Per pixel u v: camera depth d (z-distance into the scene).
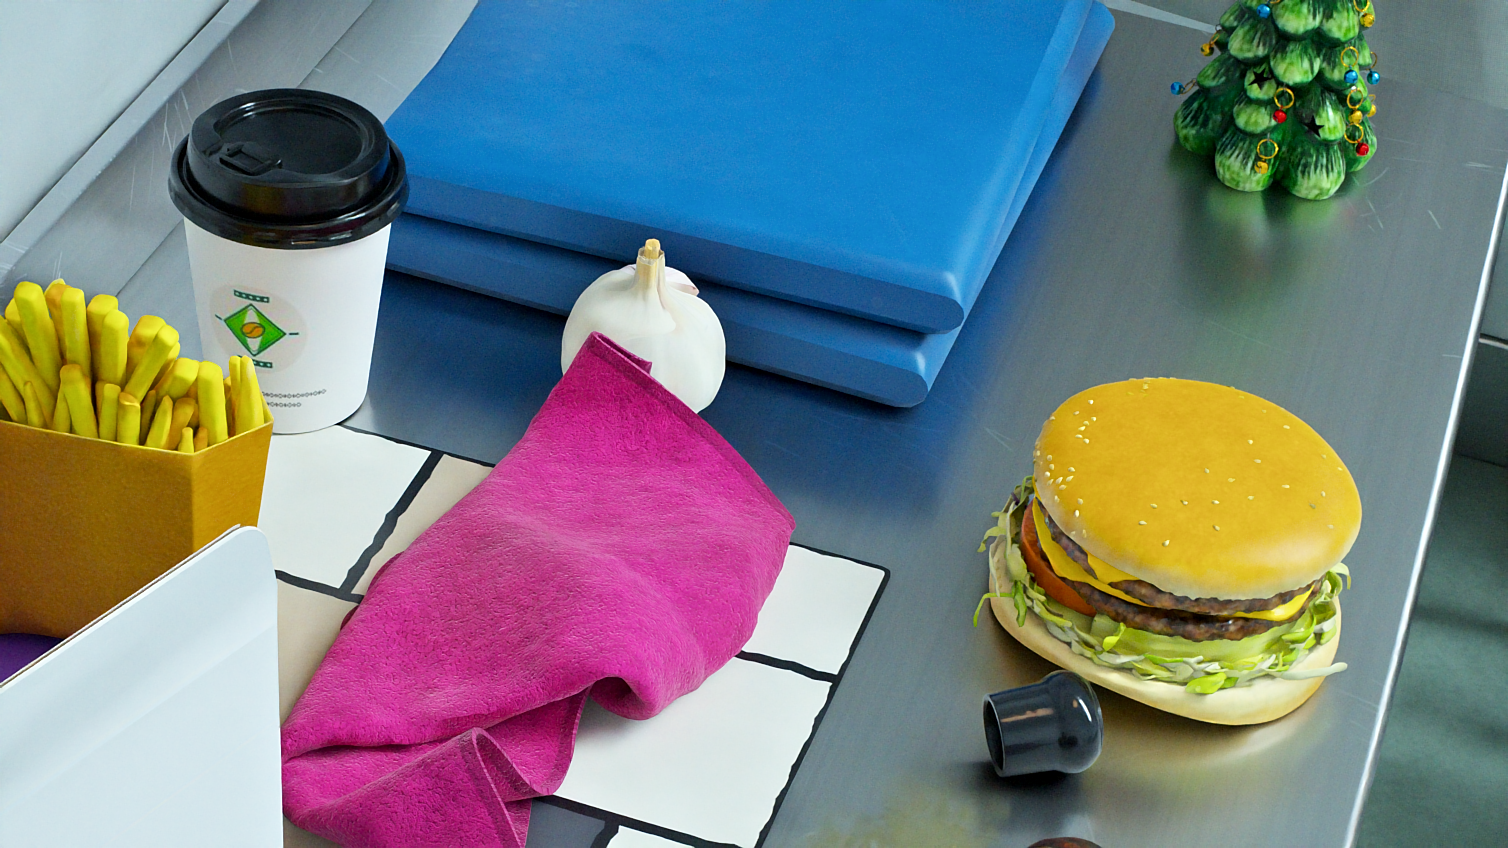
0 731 0.550
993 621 1.026
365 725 0.952
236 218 1.015
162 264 1.160
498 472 1.047
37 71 1.059
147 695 0.582
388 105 1.250
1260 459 0.988
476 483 1.068
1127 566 0.966
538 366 1.121
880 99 1.161
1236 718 0.985
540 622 0.971
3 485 0.944
